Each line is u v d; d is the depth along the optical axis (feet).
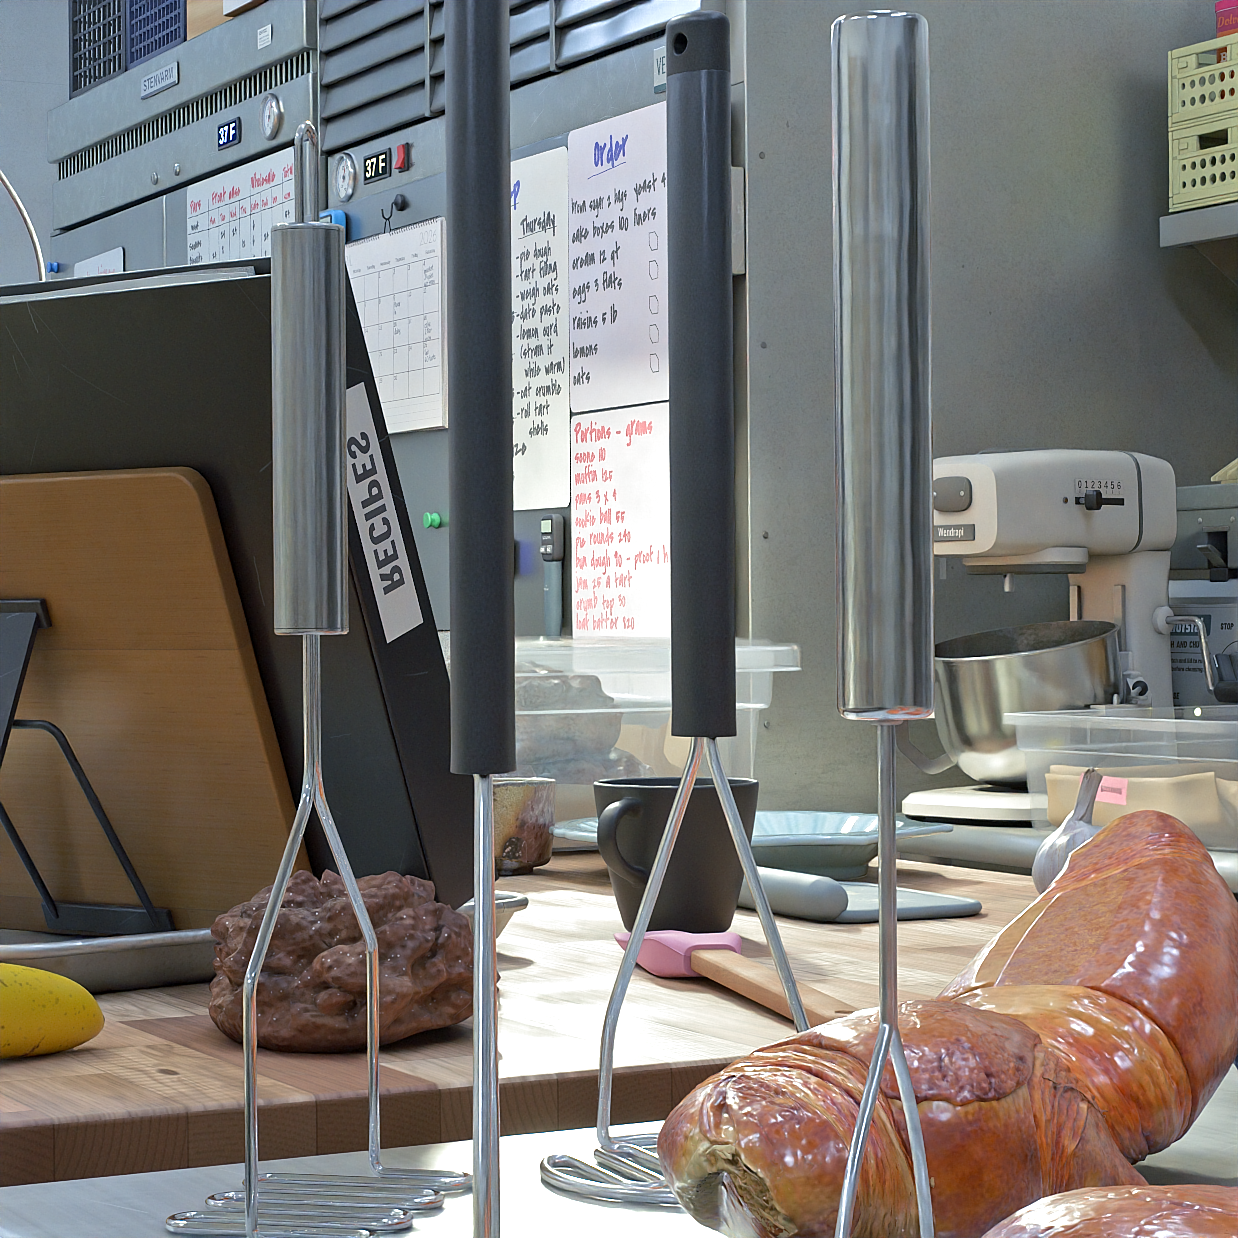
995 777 11.346
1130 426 12.730
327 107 15.433
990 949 3.038
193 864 4.535
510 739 2.316
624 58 12.589
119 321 4.261
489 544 2.300
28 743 4.651
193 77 17.113
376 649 4.213
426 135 14.381
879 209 2.154
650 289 12.090
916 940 4.715
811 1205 2.444
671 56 2.949
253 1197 2.617
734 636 2.938
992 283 12.398
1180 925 2.969
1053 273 12.544
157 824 4.548
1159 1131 2.846
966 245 12.337
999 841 10.853
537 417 13.008
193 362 4.208
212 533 4.273
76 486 4.381
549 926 4.972
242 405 4.185
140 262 17.991
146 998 4.087
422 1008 3.602
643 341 12.146
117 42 18.631
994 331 12.402
